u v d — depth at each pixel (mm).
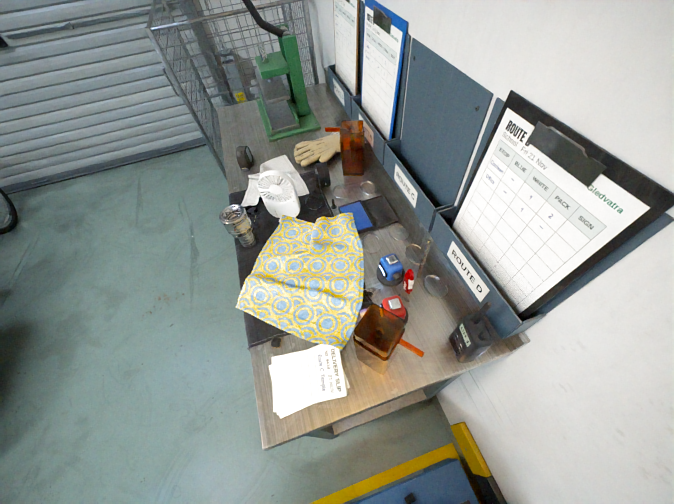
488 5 382
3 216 2132
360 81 897
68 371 1491
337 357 560
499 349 557
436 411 1239
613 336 357
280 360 567
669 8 229
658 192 264
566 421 486
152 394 1386
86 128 2264
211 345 1503
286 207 761
